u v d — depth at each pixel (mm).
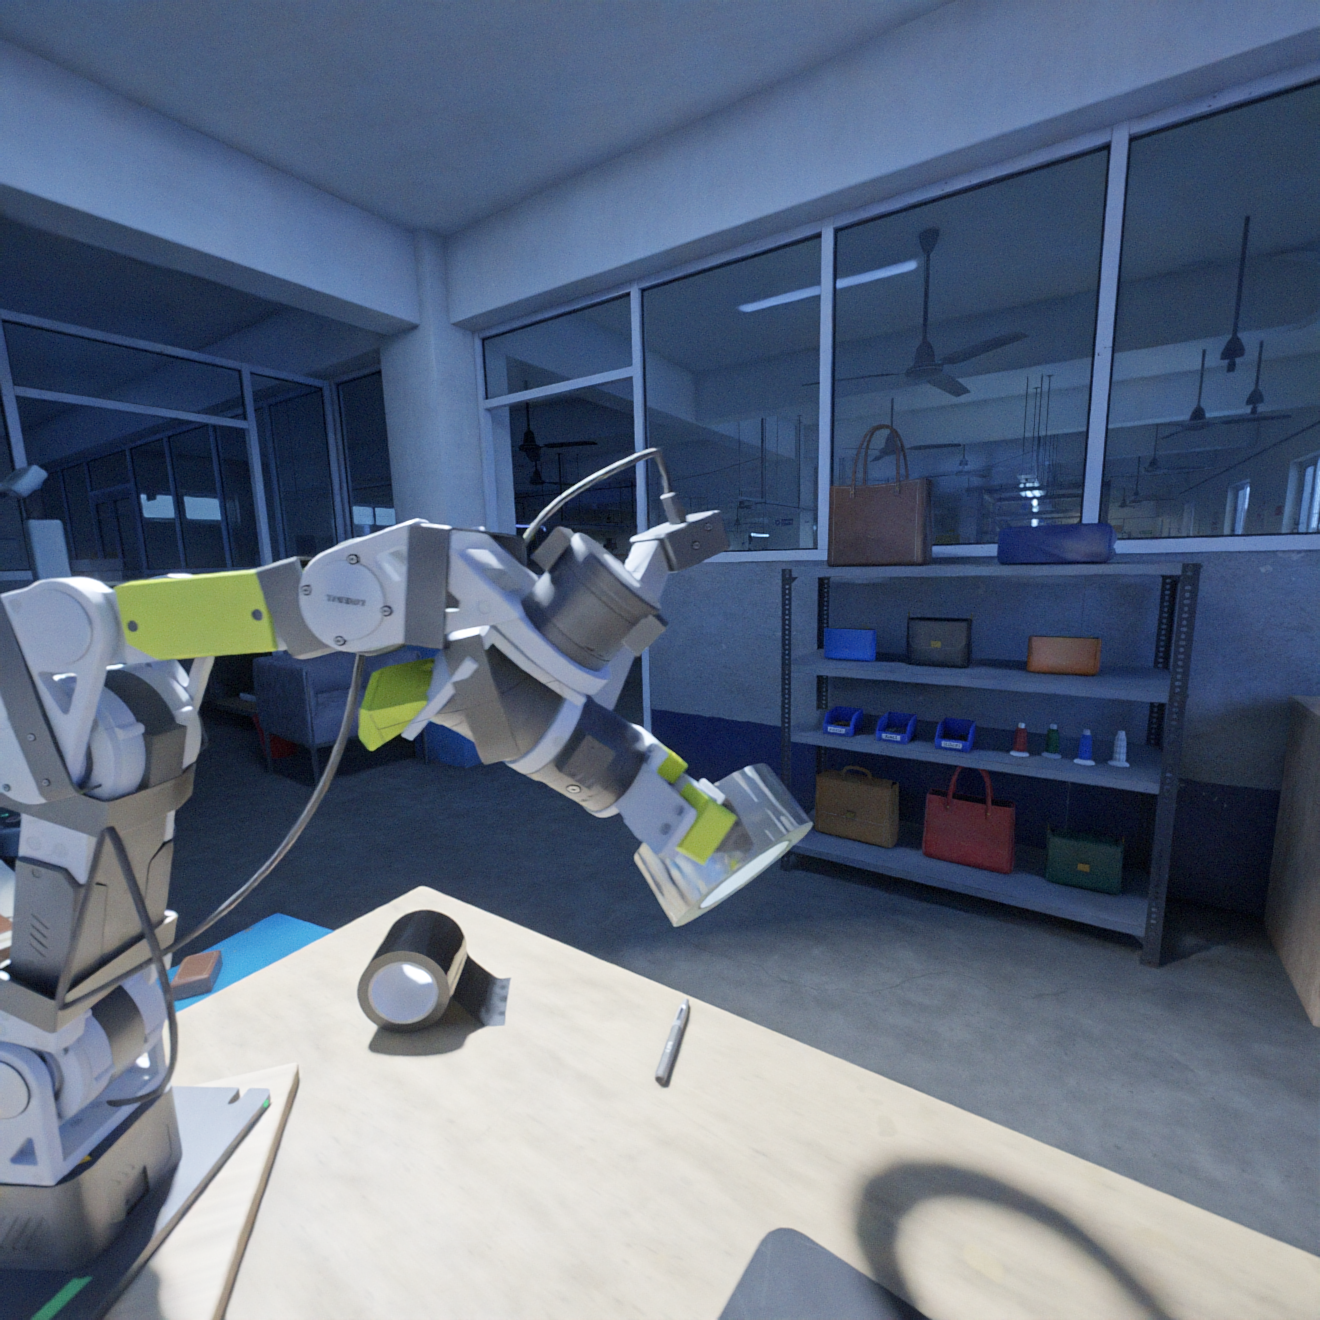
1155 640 2164
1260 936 2015
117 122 2392
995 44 2038
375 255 3280
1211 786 2138
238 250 2756
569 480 11298
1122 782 1856
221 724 5130
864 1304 362
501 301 3337
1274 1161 1282
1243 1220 1172
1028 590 2349
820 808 2553
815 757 2799
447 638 294
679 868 402
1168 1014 1691
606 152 2806
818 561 2770
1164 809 1808
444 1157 460
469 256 3415
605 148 2779
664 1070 522
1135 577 2169
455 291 3509
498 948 707
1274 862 2012
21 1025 346
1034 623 2354
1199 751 2142
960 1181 433
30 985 348
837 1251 391
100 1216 377
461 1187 437
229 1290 376
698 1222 410
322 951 710
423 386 3581
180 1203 407
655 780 332
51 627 303
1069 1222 404
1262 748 2053
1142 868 2223
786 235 2642
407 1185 440
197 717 379
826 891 2351
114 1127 397
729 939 2072
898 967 1911
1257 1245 388
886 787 2396
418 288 3488
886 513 2233
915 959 1946
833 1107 493
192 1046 573
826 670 2302
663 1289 373
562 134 2680
